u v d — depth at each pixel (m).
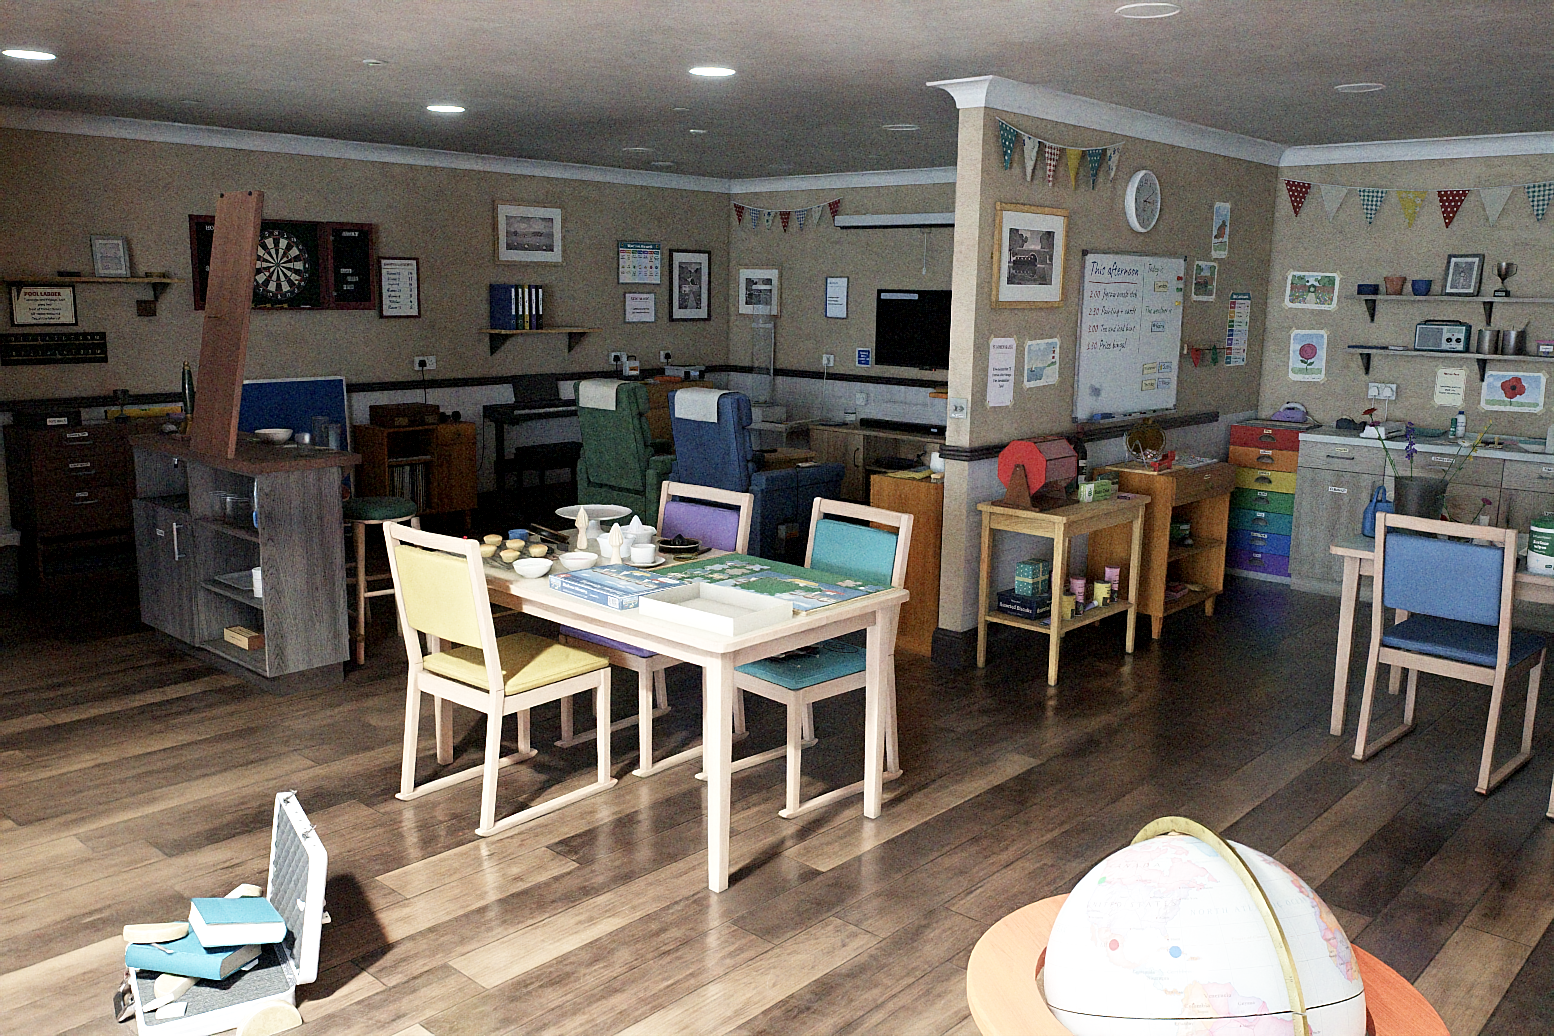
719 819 3.474
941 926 3.358
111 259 6.989
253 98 6.089
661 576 3.862
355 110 6.465
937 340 9.160
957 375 5.474
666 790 4.226
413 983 3.045
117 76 5.477
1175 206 6.613
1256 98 5.559
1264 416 7.758
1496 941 3.328
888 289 9.401
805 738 4.649
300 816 3.084
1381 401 7.293
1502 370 6.859
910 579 5.817
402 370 8.502
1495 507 6.440
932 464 5.927
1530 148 6.637
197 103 6.300
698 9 3.938
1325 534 7.027
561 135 7.426
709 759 3.466
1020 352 5.686
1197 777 4.416
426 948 3.204
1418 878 3.680
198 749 4.520
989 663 5.714
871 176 9.489
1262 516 7.370
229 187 7.497
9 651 5.647
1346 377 7.407
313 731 4.718
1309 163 7.394
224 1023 2.830
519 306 8.817
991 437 5.602
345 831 3.872
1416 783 4.395
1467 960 3.231
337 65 5.096
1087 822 4.028
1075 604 5.615
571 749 4.581
